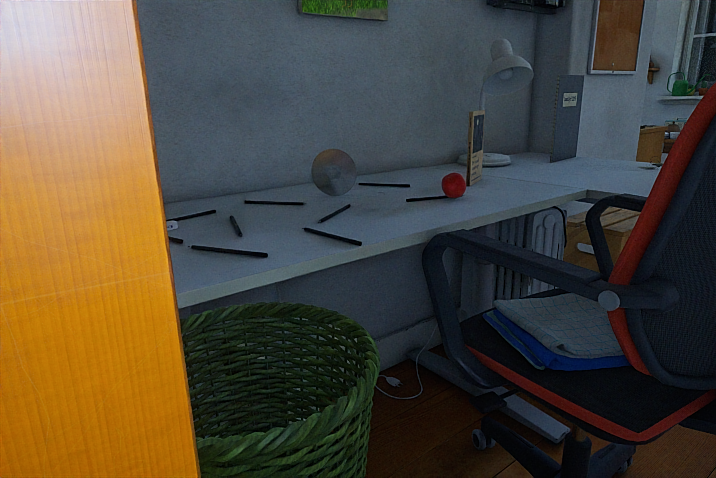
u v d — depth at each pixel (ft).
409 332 6.012
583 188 4.127
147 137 0.334
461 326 3.339
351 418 1.253
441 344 6.449
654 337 2.251
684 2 14.136
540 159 5.933
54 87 0.296
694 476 4.163
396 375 5.762
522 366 2.823
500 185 4.345
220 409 1.792
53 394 0.332
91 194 0.321
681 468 4.254
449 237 2.790
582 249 7.340
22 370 0.317
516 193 3.988
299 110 4.501
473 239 2.671
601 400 2.486
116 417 0.362
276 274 2.381
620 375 2.693
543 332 2.835
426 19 5.208
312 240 2.821
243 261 2.487
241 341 1.802
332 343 1.720
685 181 1.891
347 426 1.243
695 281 2.191
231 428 1.827
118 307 0.346
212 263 2.468
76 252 0.322
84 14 0.298
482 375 2.942
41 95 0.293
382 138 5.179
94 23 0.302
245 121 4.202
